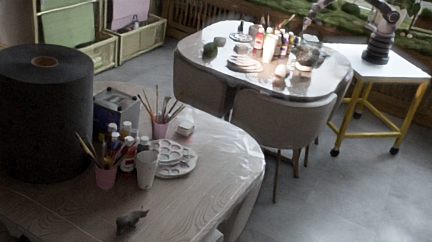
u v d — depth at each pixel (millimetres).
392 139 3902
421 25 4345
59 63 1541
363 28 4207
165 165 1776
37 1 3571
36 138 1497
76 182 1635
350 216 2920
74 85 1463
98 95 1845
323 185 3161
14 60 1502
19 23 3496
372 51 3374
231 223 1771
